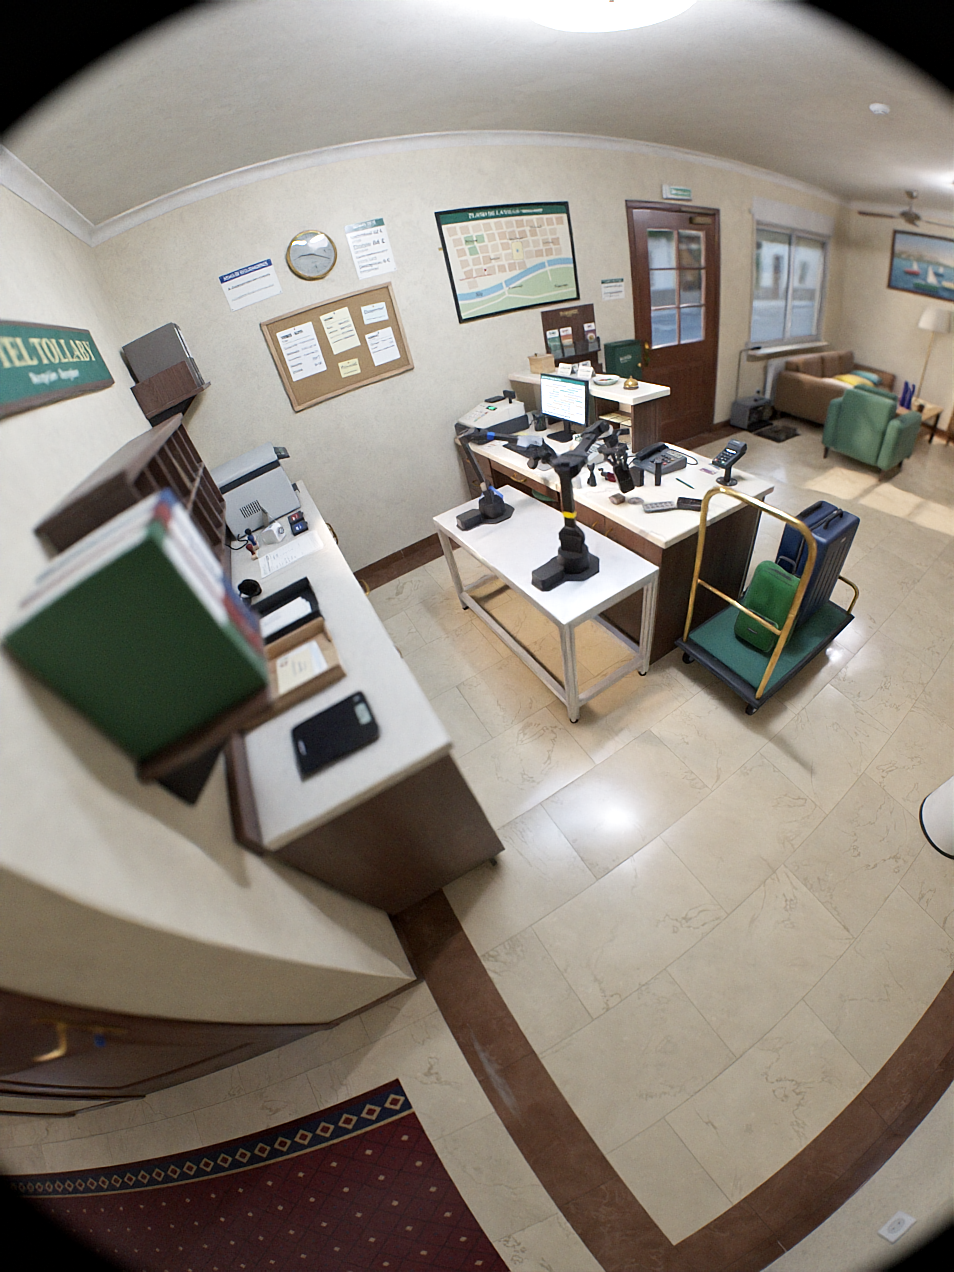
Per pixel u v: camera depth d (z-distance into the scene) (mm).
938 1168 369
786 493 3016
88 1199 569
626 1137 865
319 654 1222
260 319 1790
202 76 471
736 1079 914
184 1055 839
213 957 566
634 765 1767
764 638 1720
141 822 542
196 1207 679
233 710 653
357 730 991
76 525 576
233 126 818
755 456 3530
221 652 597
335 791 906
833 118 987
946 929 988
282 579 1596
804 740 1662
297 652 1243
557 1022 1161
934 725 1522
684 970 1196
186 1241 560
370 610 1333
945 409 3390
